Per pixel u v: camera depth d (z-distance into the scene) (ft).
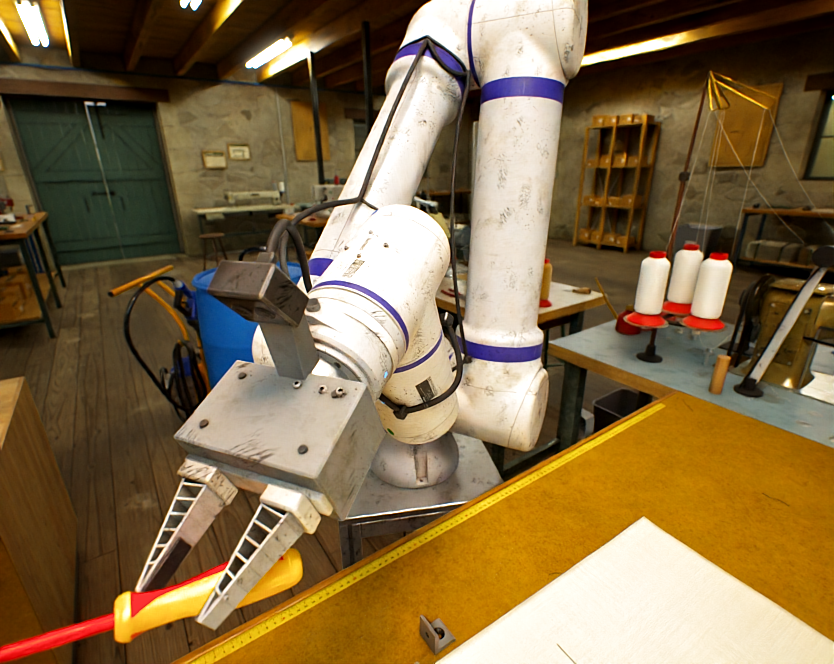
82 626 0.732
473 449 3.351
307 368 1.022
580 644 1.686
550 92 2.153
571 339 4.633
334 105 26.250
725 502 2.381
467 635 1.729
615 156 22.625
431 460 2.944
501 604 1.849
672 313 4.014
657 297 3.653
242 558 0.808
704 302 3.589
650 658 1.633
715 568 1.992
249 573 0.810
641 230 23.253
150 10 12.777
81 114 20.945
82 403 8.997
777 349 3.291
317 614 1.821
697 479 2.557
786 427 3.040
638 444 2.885
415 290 1.264
